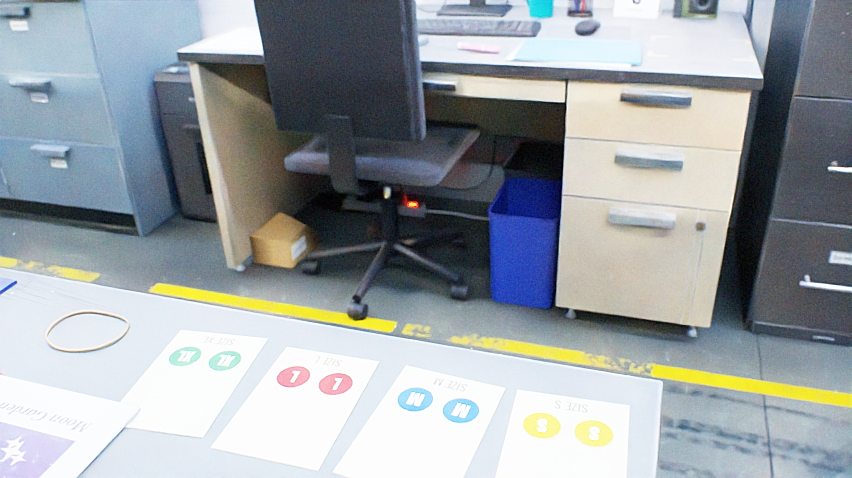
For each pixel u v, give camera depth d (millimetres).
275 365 521
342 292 2226
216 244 2546
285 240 2338
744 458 1545
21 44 2359
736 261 2292
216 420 472
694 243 1773
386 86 1719
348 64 1723
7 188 2718
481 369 509
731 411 1678
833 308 1834
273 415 474
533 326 2023
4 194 2740
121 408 480
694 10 2069
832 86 1592
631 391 481
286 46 1757
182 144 2567
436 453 437
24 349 552
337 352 534
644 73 1599
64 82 2375
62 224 2748
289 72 1795
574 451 434
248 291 2253
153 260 2459
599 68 1630
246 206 2341
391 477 421
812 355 1848
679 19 2079
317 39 1715
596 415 461
